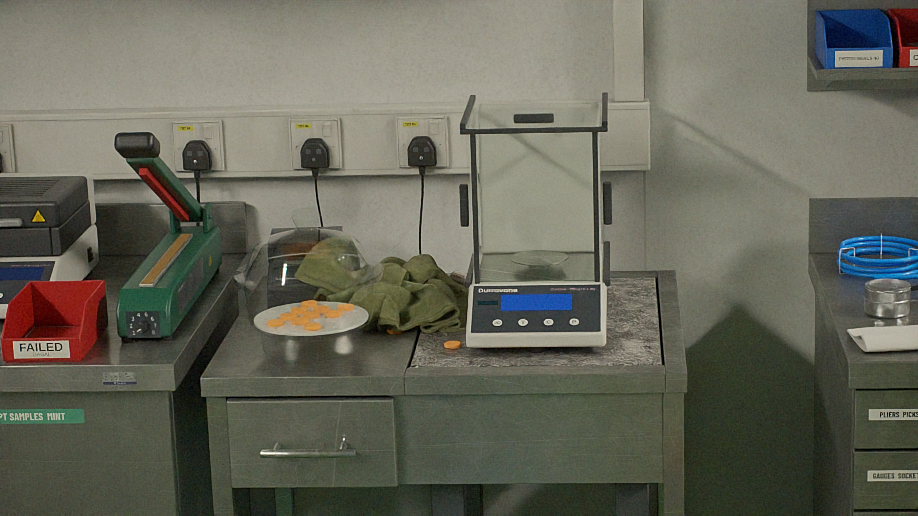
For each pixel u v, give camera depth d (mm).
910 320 3109
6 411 3077
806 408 3655
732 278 3606
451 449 3063
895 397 2953
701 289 3614
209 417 3074
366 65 3557
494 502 3738
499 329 3096
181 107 3588
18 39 3587
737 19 3494
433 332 3234
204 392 3055
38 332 3181
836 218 3487
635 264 3611
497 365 3062
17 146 3587
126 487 3095
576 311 3114
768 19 3491
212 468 3094
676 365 3033
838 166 3544
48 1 3567
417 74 3555
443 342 3181
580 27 3516
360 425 3044
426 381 3027
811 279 3471
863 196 3554
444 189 3601
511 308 3127
